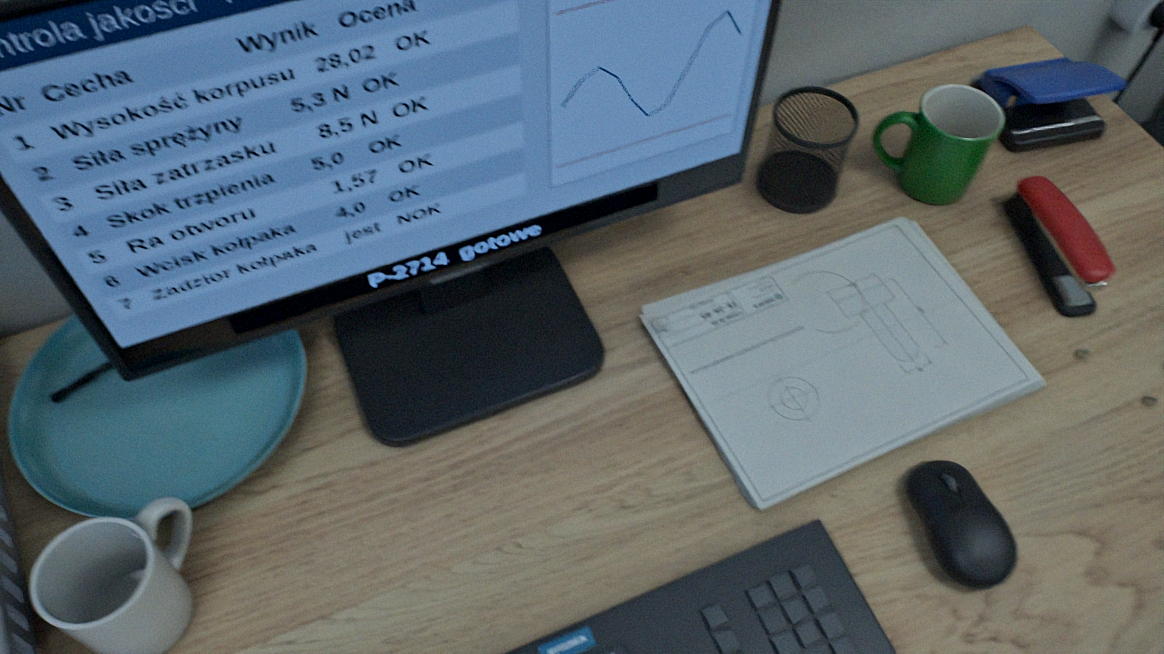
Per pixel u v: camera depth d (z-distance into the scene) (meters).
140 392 0.832
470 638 0.722
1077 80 0.991
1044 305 0.911
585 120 0.706
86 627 0.628
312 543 0.763
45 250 0.597
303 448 0.811
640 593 0.744
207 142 0.584
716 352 0.864
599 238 0.949
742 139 0.803
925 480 0.776
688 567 0.757
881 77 1.093
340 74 0.586
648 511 0.784
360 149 0.639
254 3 0.526
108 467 0.791
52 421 0.815
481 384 0.834
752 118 0.788
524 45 0.628
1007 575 0.732
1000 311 0.906
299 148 0.617
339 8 0.550
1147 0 1.184
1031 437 0.829
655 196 0.814
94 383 0.837
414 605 0.736
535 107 0.675
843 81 1.088
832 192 0.967
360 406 0.835
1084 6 1.209
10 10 0.477
